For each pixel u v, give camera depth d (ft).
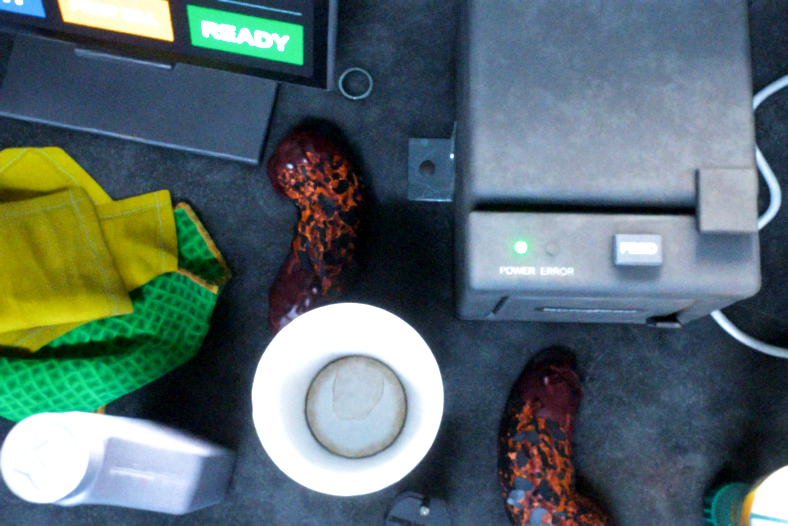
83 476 1.229
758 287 1.438
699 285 1.434
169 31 1.707
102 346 1.766
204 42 1.714
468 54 1.516
